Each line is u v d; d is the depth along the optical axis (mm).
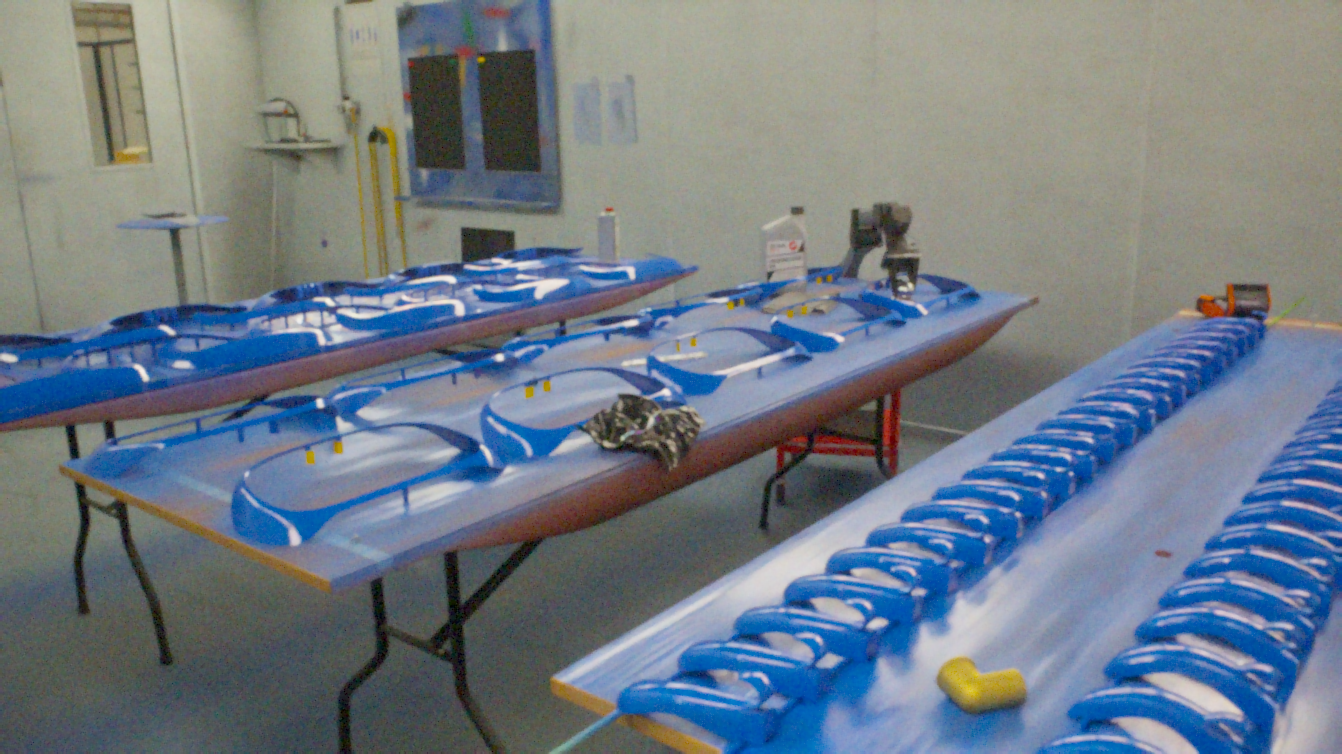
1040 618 1247
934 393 4323
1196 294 3632
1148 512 1550
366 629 2896
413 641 2052
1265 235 3466
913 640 1204
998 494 1469
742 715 1007
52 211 5992
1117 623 1231
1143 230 3696
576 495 1734
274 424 1923
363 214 6453
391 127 6118
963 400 4250
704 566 3233
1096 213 3782
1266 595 1194
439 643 2035
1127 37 3601
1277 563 1276
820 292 3347
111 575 3275
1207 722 959
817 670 1082
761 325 2885
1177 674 1121
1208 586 1235
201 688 2621
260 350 2660
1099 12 3639
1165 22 3520
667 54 4799
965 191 4066
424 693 2573
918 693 1097
